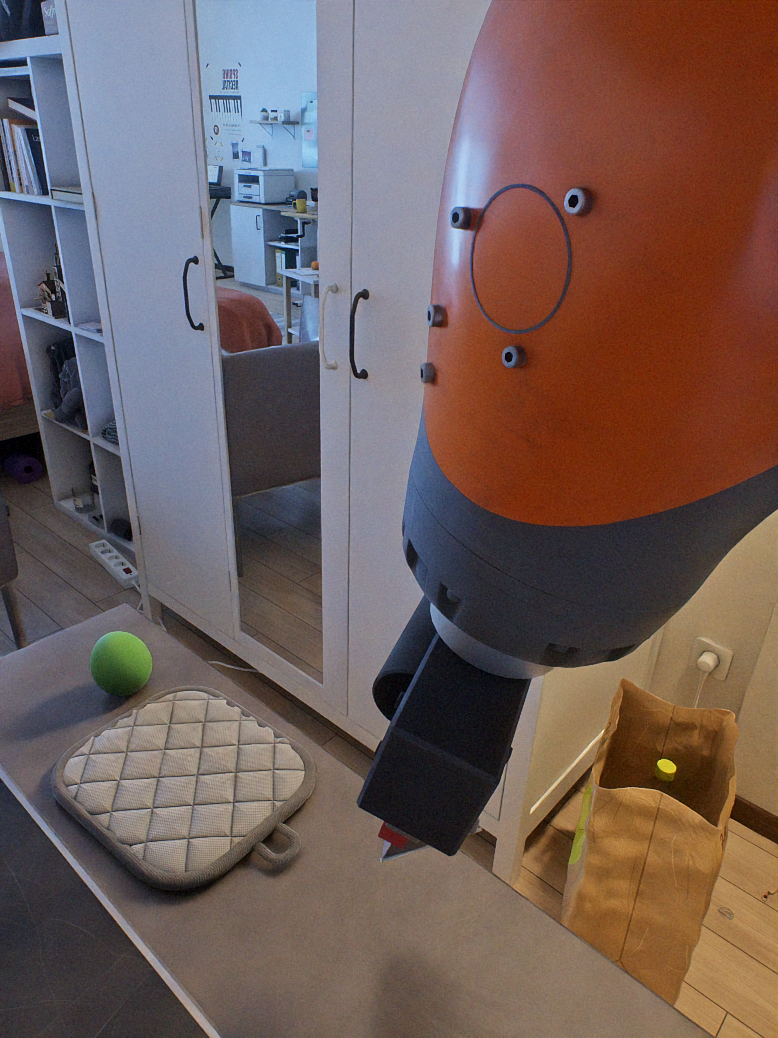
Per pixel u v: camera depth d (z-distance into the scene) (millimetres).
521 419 179
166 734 483
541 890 1400
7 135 2137
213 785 446
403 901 394
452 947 372
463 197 175
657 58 131
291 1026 337
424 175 1009
